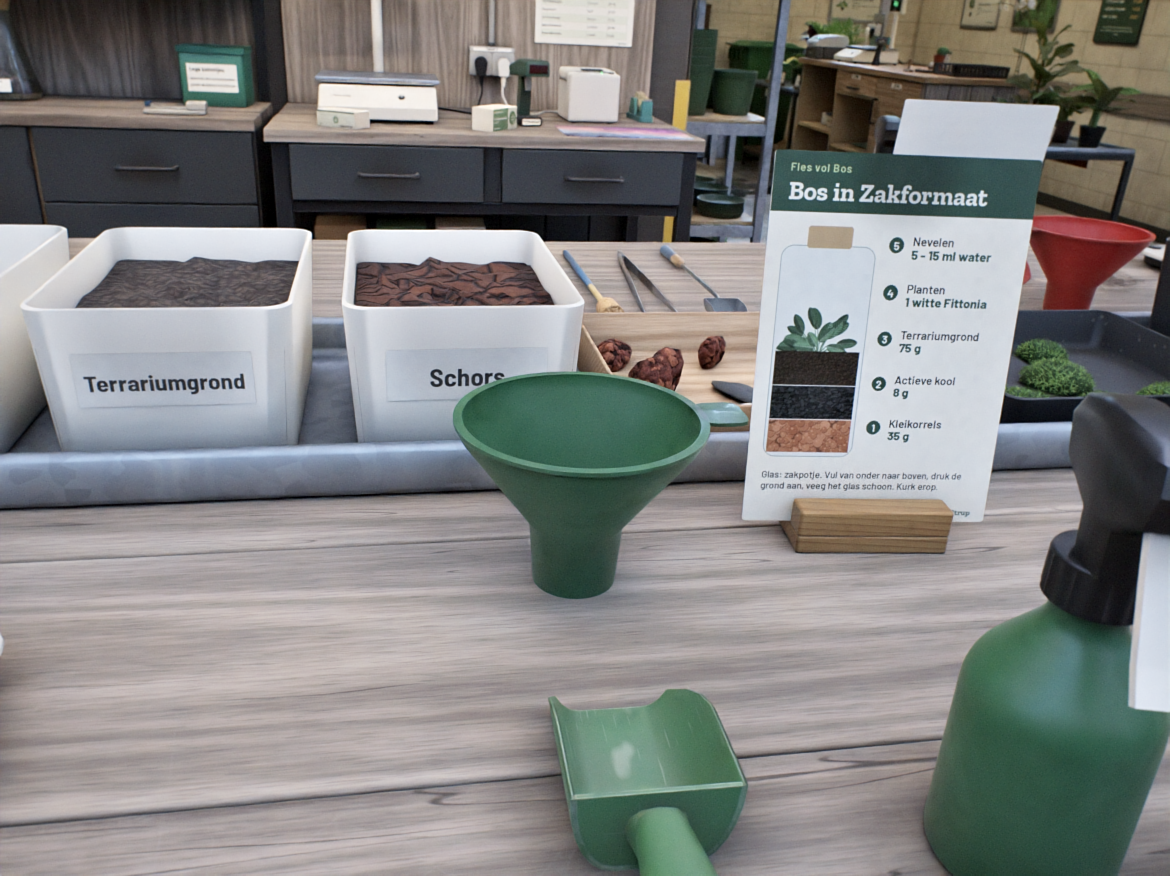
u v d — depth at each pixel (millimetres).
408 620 483
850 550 562
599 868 347
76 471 557
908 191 523
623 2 2888
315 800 373
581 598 508
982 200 527
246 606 487
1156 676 275
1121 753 307
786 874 351
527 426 534
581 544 491
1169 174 6030
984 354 552
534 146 2421
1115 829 322
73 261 639
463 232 777
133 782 377
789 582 532
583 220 3169
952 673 465
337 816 366
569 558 495
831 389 551
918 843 368
